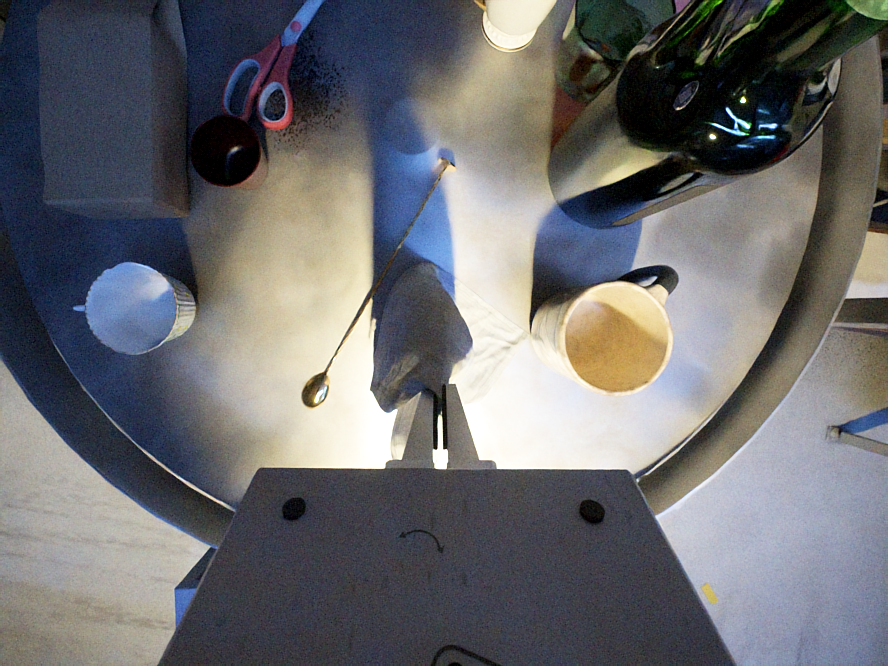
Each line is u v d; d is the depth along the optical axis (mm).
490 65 447
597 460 454
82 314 445
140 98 379
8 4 1016
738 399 457
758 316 454
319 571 95
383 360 331
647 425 454
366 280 448
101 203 380
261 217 446
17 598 1187
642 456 454
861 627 1217
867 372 1207
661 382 454
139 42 381
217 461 449
